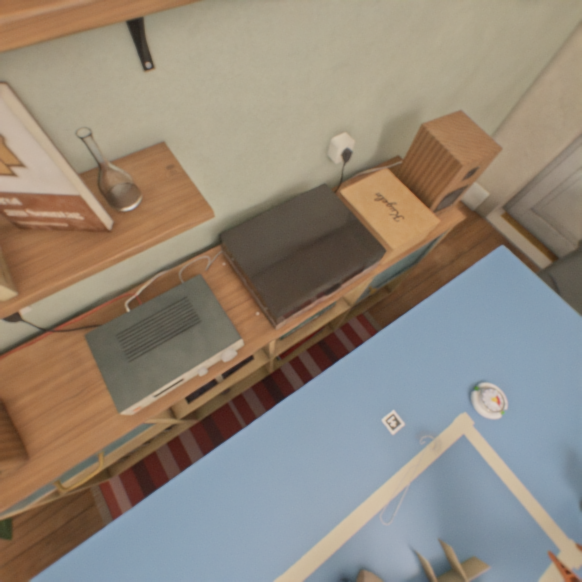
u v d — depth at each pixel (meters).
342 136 1.019
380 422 0.857
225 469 0.790
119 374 0.771
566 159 1.801
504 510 0.788
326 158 1.087
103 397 0.825
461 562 0.739
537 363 0.952
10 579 1.295
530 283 1.069
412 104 1.125
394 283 1.724
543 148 1.717
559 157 1.835
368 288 1.211
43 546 1.344
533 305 1.034
